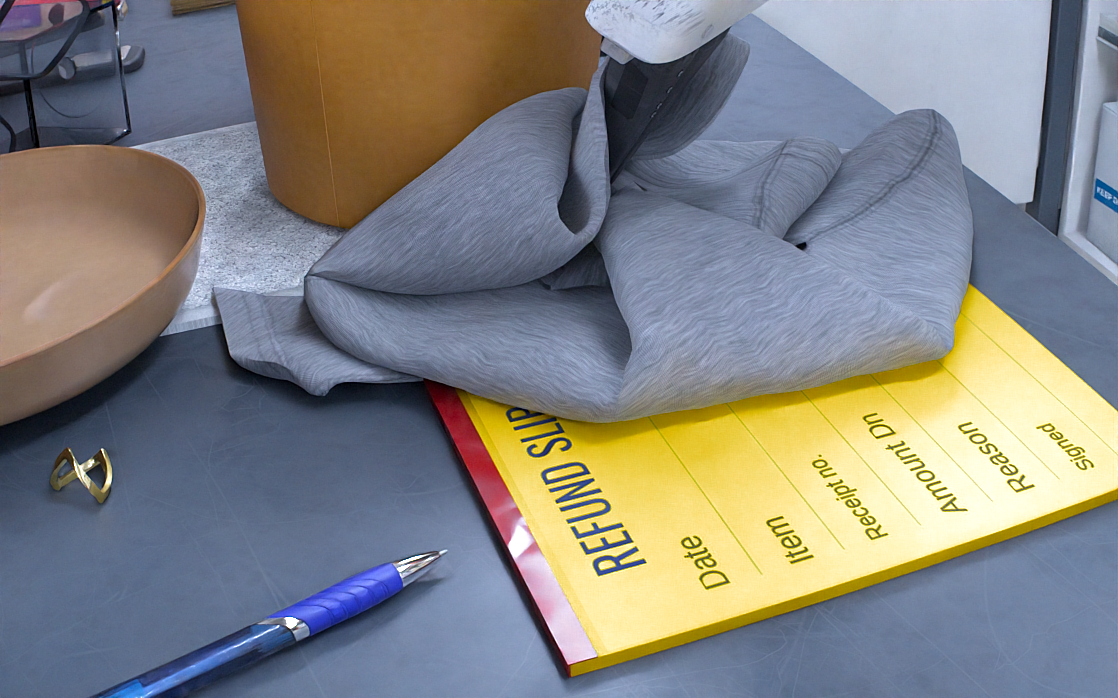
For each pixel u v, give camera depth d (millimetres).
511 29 510
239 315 502
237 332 492
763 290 440
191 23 845
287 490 424
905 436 424
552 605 368
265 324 497
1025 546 384
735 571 376
